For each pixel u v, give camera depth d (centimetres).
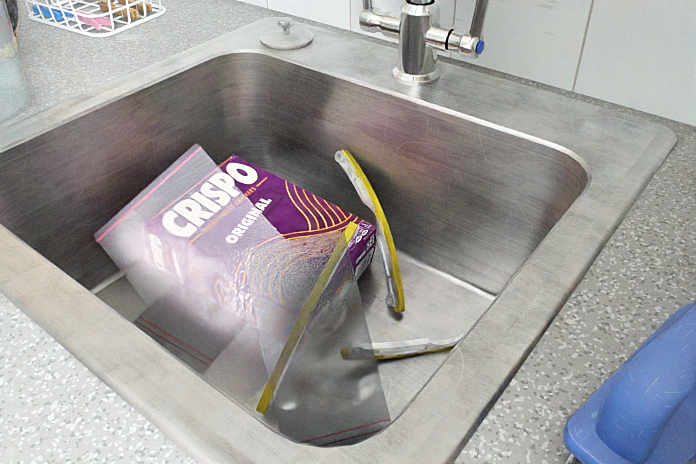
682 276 41.9
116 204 69.3
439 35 61.5
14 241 46.0
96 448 32.4
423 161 65.9
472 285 69.6
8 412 34.3
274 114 77.7
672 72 56.9
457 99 62.7
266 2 86.0
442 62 69.6
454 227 67.5
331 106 70.8
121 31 80.7
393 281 67.0
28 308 40.2
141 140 69.1
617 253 43.9
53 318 39.4
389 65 69.6
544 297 40.0
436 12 61.5
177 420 33.3
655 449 27.8
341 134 71.8
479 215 64.5
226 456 31.5
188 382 35.4
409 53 63.9
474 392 34.3
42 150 60.2
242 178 71.7
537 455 31.6
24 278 42.7
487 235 65.1
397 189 70.3
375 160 70.3
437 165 65.0
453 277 70.9
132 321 66.8
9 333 39.0
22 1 92.0
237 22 82.2
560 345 37.3
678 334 27.0
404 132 65.7
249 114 79.0
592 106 60.7
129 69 70.9
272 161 82.2
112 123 65.4
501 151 59.2
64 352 37.7
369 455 31.6
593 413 29.4
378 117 67.0
